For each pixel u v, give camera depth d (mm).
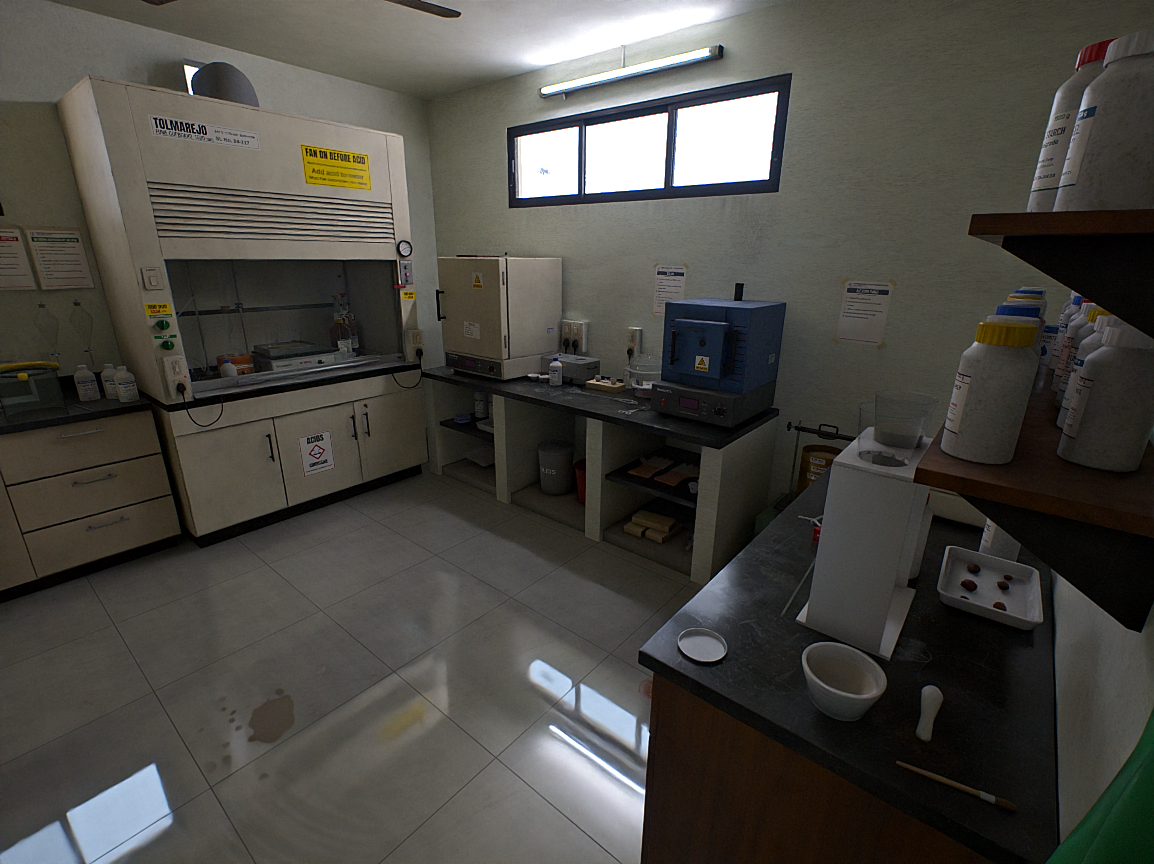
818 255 2693
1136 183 568
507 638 2353
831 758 858
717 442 2458
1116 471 674
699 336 2602
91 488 2649
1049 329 1354
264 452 3117
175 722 1913
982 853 743
